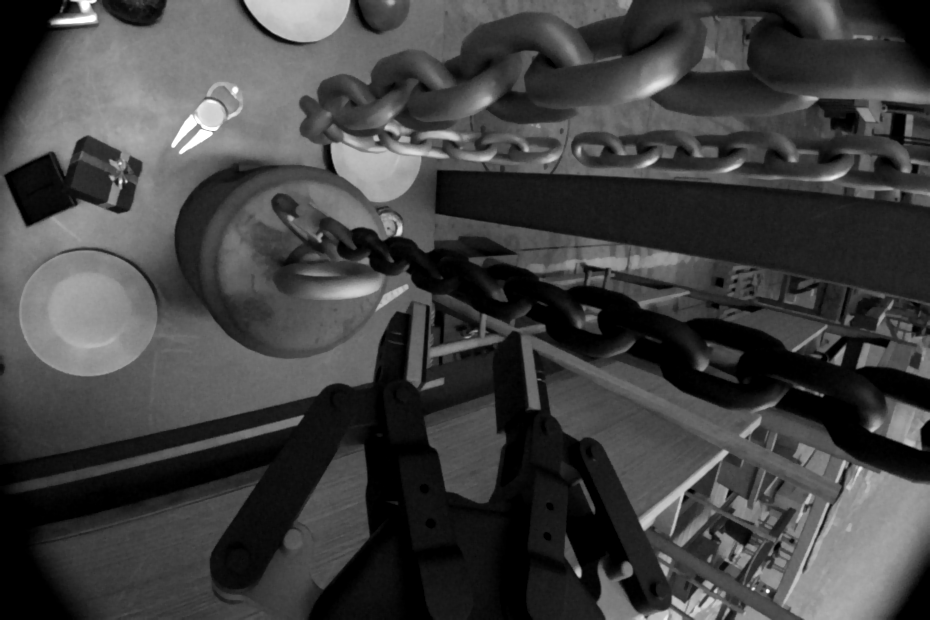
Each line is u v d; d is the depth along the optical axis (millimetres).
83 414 402
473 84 80
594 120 2021
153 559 376
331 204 345
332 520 457
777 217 308
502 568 118
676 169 184
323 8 451
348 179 514
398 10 461
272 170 321
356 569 104
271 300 334
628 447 634
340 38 476
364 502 489
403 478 116
